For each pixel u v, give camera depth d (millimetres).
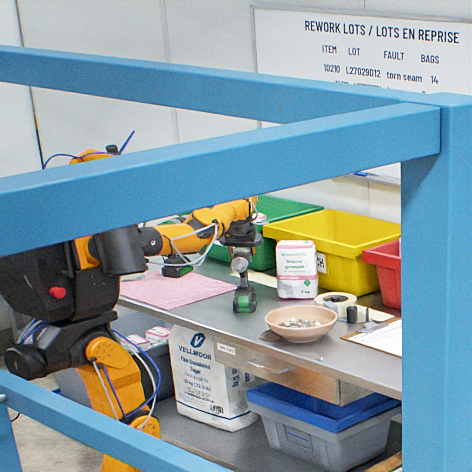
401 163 1003
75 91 1296
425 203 1005
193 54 3874
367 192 3617
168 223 3518
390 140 911
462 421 1137
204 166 777
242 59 3726
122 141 4367
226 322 3247
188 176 770
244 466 3595
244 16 3631
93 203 720
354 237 3671
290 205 3816
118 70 1226
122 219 742
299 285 3391
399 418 4009
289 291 3404
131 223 749
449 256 1016
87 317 2855
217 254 3793
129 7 3987
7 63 1365
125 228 2608
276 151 822
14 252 690
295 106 1072
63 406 1700
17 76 1363
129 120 4278
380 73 3342
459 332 1072
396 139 916
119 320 4383
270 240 3643
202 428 3855
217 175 789
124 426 1634
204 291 3493
